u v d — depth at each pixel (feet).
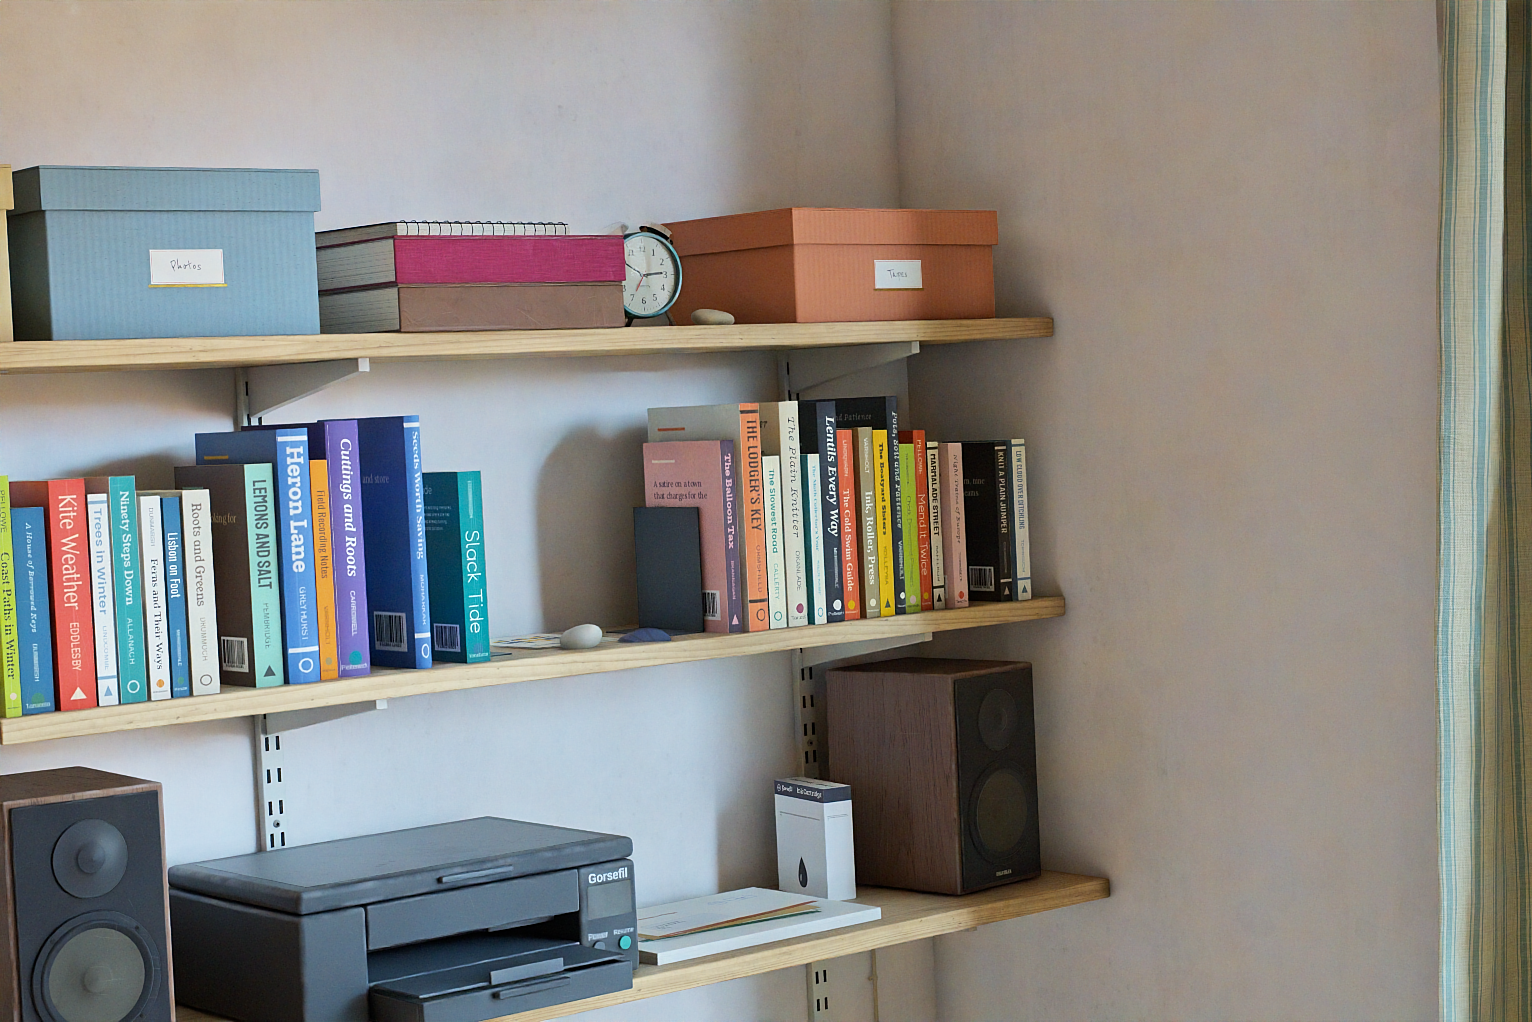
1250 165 9.542
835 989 10.685
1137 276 9.970
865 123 10.784
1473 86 8.585
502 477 9.695
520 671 8.749
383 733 9.384
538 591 9.793
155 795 7.924
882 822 10.194
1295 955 9.605
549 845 8.768
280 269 8.254
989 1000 10.787
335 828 9.265
